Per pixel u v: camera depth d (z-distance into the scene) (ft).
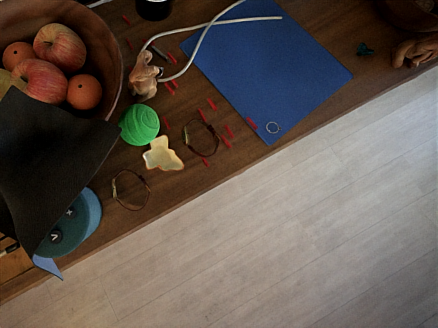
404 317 3.430
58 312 3.459
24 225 0.877
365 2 1.537
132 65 1.447
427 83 4.227
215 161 1.313
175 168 1.268
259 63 1.429
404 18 1.368
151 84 1.254
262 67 1.423
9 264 1.198
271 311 3.447
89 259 3.617
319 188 3.832
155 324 3.418
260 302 3.473
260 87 1.394
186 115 1.374
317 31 1.493
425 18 1.306
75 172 0.958
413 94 4.183
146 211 1.257
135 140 1.184
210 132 1.350
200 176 1.296
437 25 1.317
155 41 1.484
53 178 0.939
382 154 3.950
